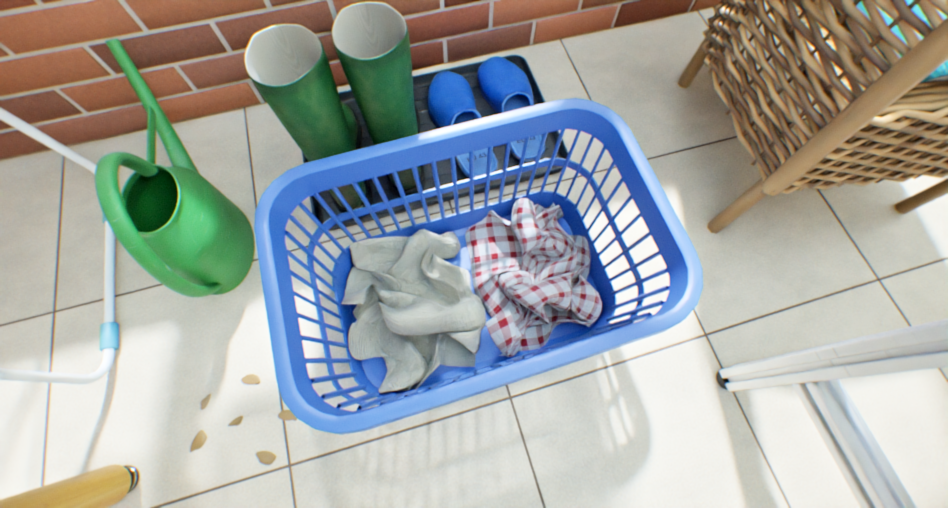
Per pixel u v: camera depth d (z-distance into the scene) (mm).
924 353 431
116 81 848
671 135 985
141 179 724
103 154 949
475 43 1022
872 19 489
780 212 915
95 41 774
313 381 570
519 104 986
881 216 915
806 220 909
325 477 720
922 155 651
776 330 821
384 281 802
